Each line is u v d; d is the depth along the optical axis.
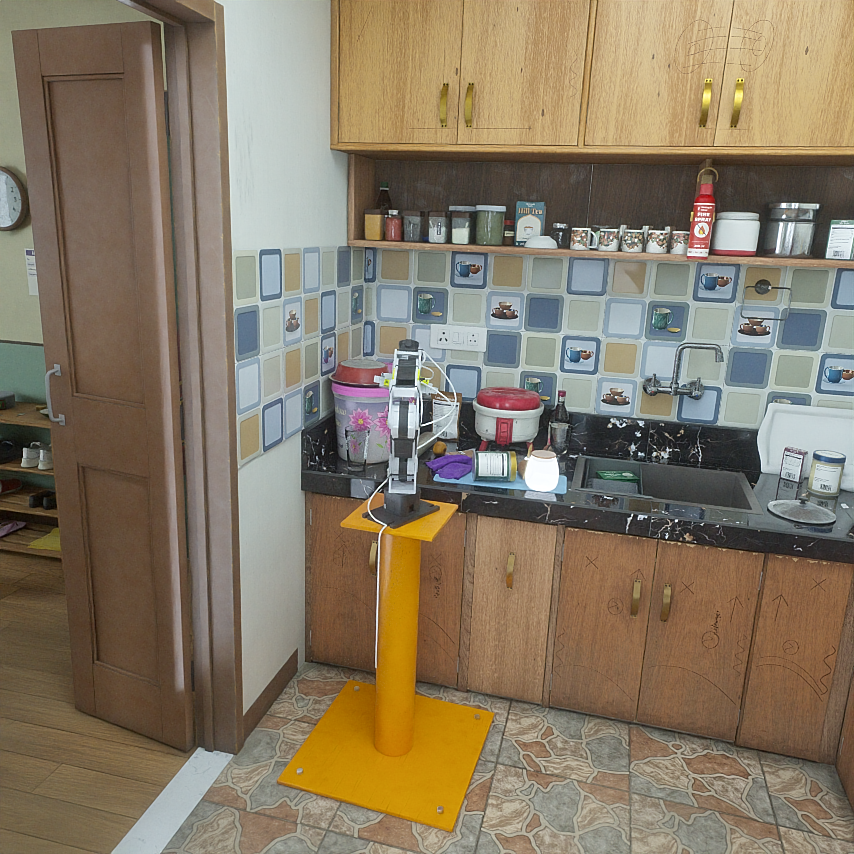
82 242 2.061
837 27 2.130
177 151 1.903
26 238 3.434
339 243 2.736
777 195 2.621
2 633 2.950
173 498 2.114
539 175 2.802
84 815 2.083
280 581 2.529
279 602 2.539
